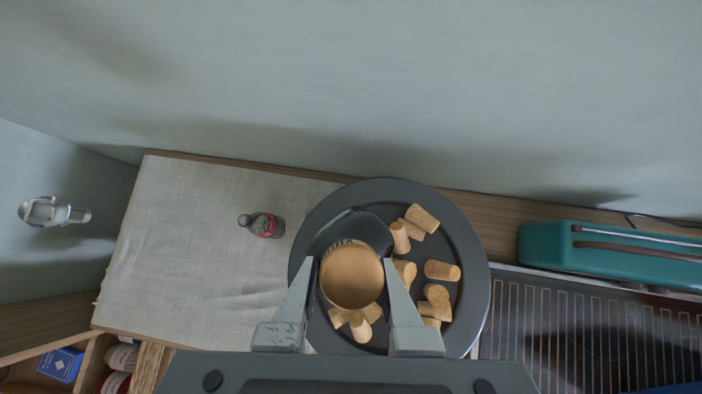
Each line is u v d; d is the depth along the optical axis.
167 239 0.639
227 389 0.082
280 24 0.213
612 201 0.507
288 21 0.208
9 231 0.698
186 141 0.586
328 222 0.233
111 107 0.457
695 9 0.151
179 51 0.269
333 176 0.634
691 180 0.364
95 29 0.257
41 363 0.635
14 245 0.712
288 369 0.087
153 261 0.631
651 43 0.176
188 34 0.242
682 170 0.340
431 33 0.197
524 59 0.206
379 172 0.575
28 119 0.624
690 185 0.380
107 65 0.320
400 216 0.365
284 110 0.360
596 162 0.358
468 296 0.323
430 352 0.101
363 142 0.424
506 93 0.250
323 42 0.224
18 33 0.285
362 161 0.520
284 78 0.286
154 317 0.604
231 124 0.442
